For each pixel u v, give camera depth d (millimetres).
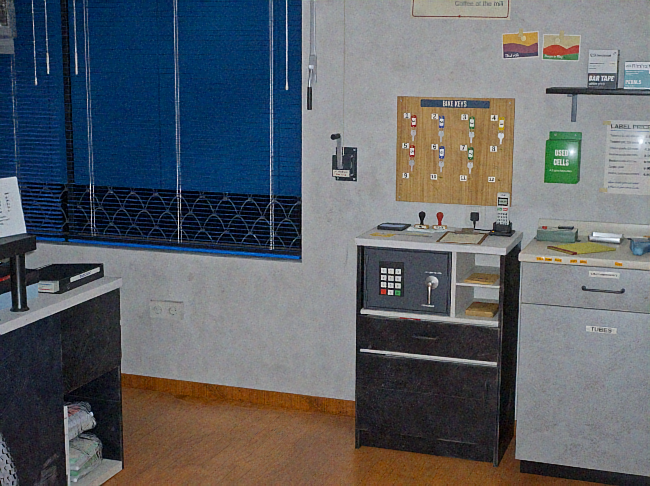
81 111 5203
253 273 4929
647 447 3959
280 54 4808
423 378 4288
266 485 4091
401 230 4456
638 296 3878
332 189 4729
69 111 5212
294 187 4893
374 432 4464
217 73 4927
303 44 4661
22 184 5321
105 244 5199
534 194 4432
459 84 4460
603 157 4313
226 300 5000
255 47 4842
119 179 5196
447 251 4197
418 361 4283
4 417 3469
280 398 4980
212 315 5039
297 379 4945
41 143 5226
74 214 5231
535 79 4352
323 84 4661
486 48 4397
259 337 4975
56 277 3856
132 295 5168
